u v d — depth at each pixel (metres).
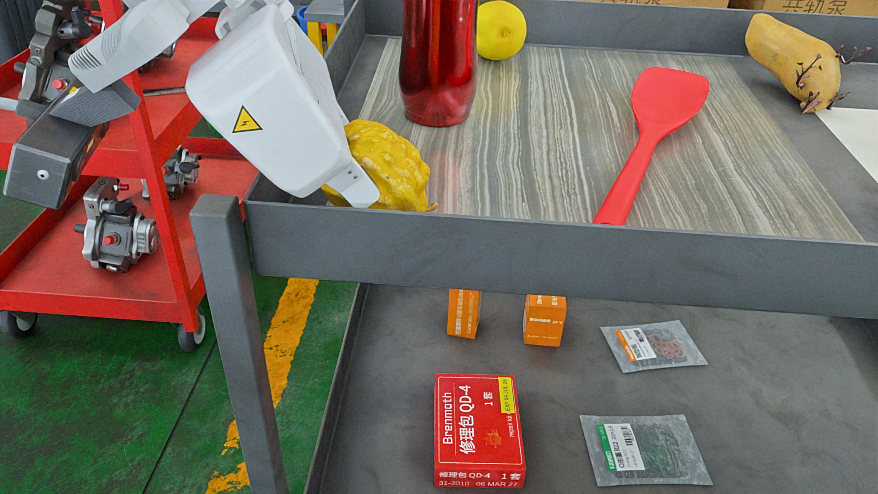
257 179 0.404
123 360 1.412
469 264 0.398
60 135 0.349
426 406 0.757
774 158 0.553
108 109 0.370
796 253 0.377
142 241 1.427
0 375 1.368
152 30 0.294
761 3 1.272
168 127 1.183
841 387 0.801
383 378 0.788
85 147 0.362
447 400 0.724
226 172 1.803
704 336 0.864
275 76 0.300
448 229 0.384
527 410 0.757
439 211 0.473
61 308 1.333
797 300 0.397
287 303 1.573
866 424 0.757
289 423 1.295
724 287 0.395
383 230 0.388
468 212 0.473
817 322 0.893
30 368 1.385
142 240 1.426
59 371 1.382
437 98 0.555
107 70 0.324
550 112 0.611
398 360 0.812
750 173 0.532
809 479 0.696
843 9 1.264
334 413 0.726
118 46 0.305
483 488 0.674
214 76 0.303
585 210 0.480
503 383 0.745
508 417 0.708
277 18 0.322
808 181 0.524
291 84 0.301
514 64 0.703
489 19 0.663
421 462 0.697
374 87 0.643
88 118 0.369
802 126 0.606
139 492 1.165
